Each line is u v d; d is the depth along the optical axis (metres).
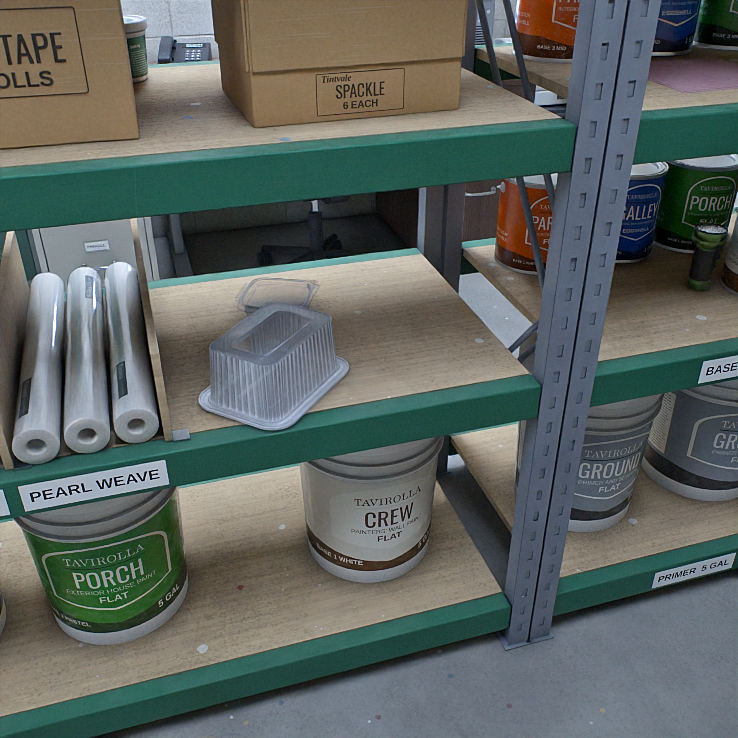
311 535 1.642
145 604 1.471
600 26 1.009
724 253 1.743
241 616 1.549
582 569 1.652
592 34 1.011
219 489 1.869
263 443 1.188
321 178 1.004
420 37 1.067
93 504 1.289
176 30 3.082
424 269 1.676
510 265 1.669
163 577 1.480
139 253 1.378
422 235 1.734
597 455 1.621
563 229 1.157
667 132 1.122
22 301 1.432
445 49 1.086
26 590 1.606
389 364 1.351
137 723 1.420
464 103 1.173
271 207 3.561
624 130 1.098
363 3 1.020
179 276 3.049
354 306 1.533
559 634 1.658
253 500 1.836
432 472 1.556
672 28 1.452
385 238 3.466
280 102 1.053
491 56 1.326
